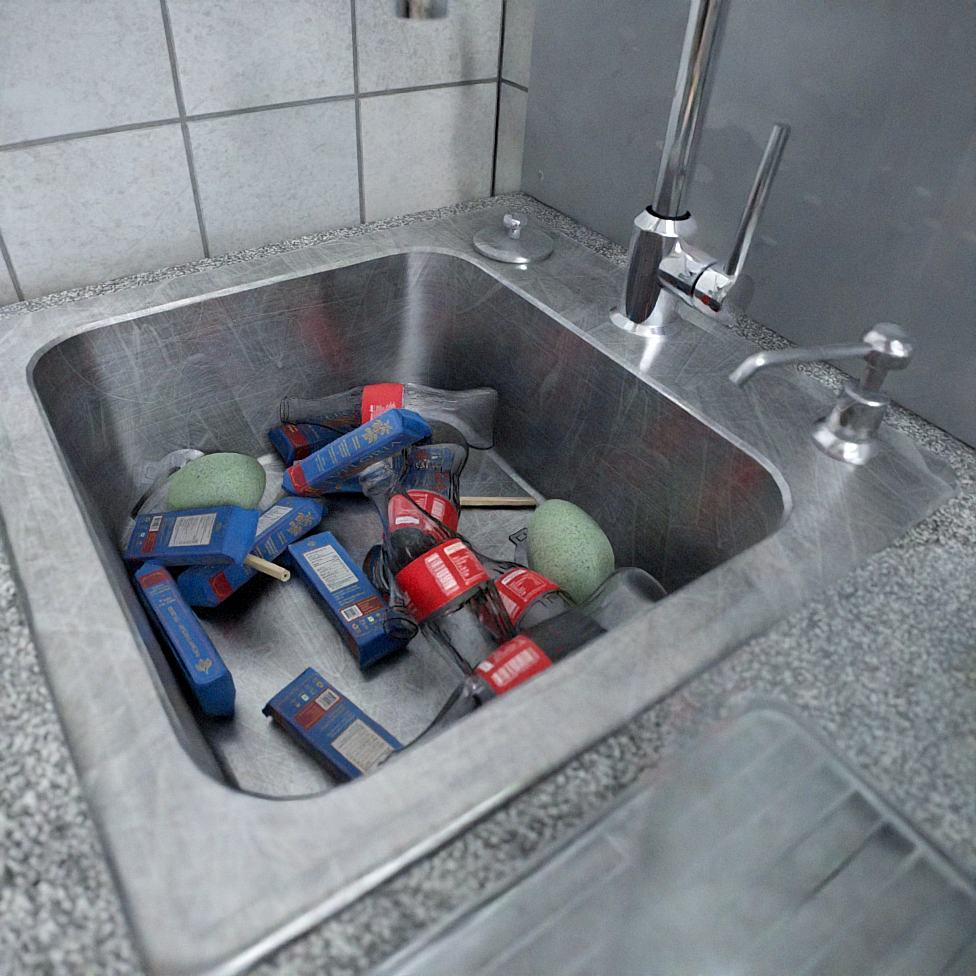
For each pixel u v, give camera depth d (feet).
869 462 1.417
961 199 1.337
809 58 1.472
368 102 2.096
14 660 0.995
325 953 0.758
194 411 1.891
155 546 1.671
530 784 0.906
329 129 2.077
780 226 1.671
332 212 2.233
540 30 2.053
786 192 1.628
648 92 1.834
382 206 2.319
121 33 1.652
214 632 1.647
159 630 1.536
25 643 1.017
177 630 1.500
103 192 1.829
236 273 1.845
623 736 0.969
